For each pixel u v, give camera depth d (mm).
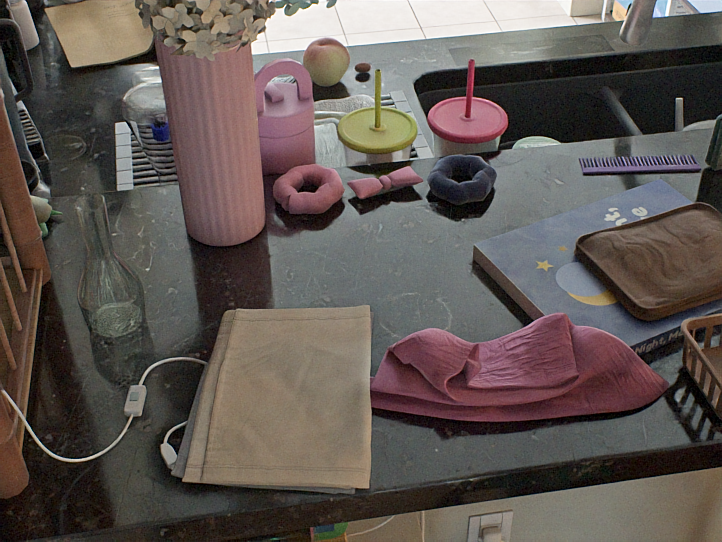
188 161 1098
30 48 1877
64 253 1161
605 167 1277
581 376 959
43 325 1067
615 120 1816
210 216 1138
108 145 1625
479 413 955
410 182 1239
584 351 973
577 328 1005
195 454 919
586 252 1098
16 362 985
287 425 942
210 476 898
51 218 1214
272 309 1069
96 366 1019
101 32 1924
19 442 914
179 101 1049
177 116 1065
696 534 1692
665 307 1028
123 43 1886
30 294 1063
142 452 931
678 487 1597
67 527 868
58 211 1225
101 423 959
